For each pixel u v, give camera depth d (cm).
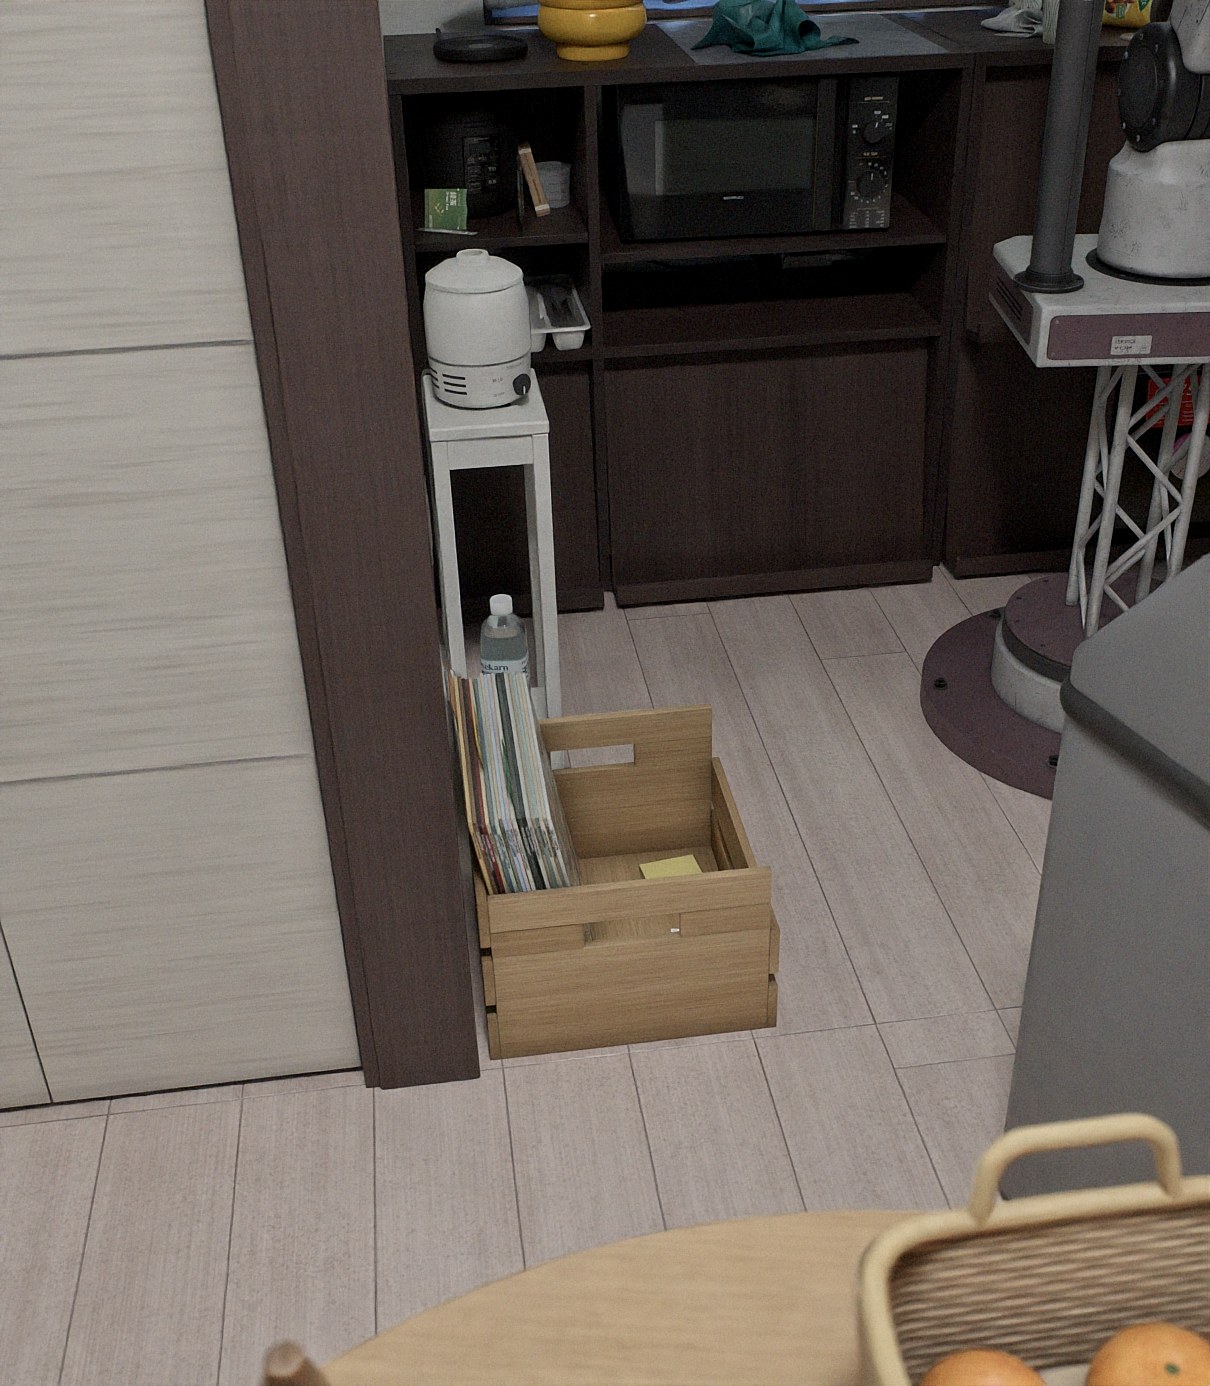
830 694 252.1
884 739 240.5
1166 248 202.5
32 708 151.7
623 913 175.0
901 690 252.7
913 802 226.2
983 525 286.3
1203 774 119.7
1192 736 119.9
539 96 276.7
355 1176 169.2
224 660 152.0
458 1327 69.1
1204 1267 64.4
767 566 283.3
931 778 231.3
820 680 255.9
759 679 256.5
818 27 243.8
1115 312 197.4
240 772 158.8
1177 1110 132.6
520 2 273.7
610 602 280.4
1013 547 288.7
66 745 154.3
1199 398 214.3
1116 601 230.3
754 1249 72.4
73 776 156.2
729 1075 180.9
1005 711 238.0
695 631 270.7
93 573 145.5
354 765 156.8
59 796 157.2
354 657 150.5
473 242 247.9
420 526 144.5
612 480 273.7
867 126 247.6
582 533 276.3
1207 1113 128.9
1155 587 246.9
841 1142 171.9
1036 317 200.2
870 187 252.5
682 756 208.1
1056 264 201.4
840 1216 73.9
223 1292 156.8
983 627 260.3
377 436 139.5
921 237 258.0
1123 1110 139.9
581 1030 183.1
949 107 251.9
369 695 152.9
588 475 272.8
